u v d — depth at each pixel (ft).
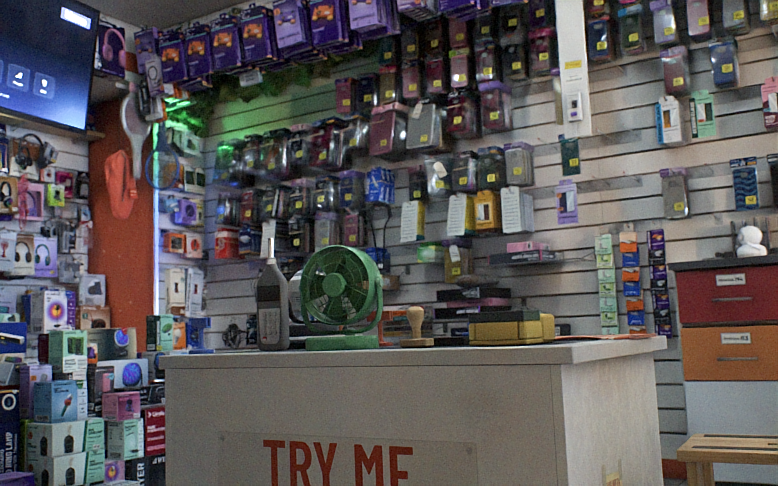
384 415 4.479
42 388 8.445
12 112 10.201
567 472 3.894
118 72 13.973
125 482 8.577
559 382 3.952
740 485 9.214
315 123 13.872
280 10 12.444
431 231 13.156
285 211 14.330
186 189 15.113
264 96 15.379
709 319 9.356
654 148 11.317
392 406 4.456
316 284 5.218
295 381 4.836
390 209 12.838
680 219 10.844
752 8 10.763
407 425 4.394
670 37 10.711
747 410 9.061
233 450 5.054
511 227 11.692
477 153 12.087
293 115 14.950
